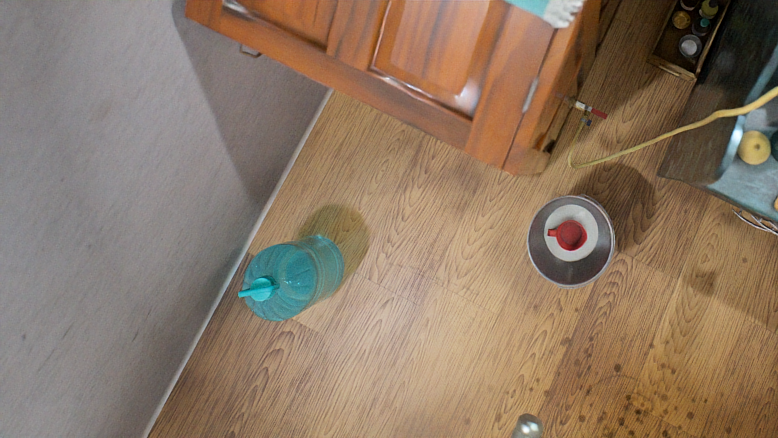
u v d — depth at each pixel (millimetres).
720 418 2238
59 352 1621
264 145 2182
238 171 2090
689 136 2002
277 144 2269
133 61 1438
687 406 2247
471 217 2387
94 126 1410
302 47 1412
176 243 1921
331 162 2434
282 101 2171
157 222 1784
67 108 1318
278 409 2255
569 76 1641
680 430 2231
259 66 1942
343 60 1397
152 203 1726
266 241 2375
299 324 2313
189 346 2283
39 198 1348
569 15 1220
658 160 2425
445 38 1320
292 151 2408
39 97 1242
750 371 2269
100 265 1629
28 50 1176
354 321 2314
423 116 1392
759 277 2335
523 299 2325
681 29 2521
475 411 2249
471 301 2325
